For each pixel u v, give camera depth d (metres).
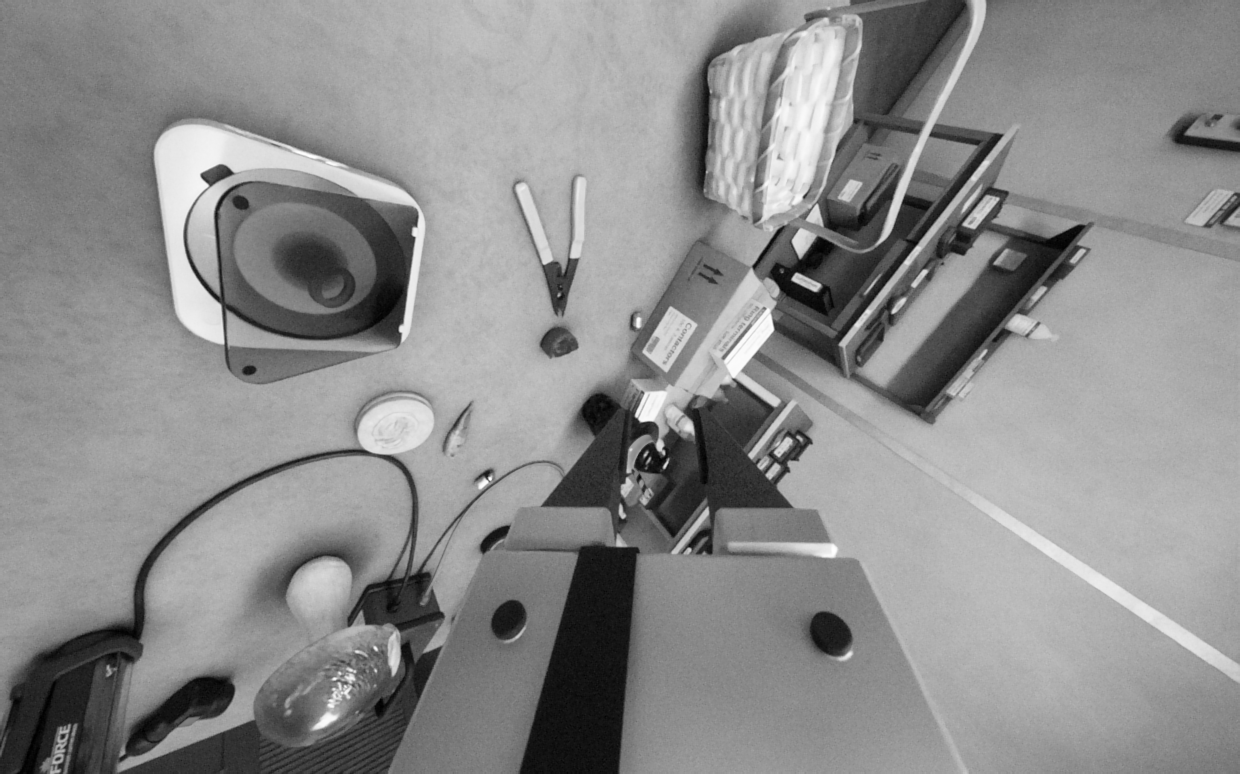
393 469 0.442
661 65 0.374
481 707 0.054
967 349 1.792
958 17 2.089
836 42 0.394
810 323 1.675
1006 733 1.492
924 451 1.810
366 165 0.274
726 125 0.407
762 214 0.420
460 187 0.321
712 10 0.375
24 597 0.289
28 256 0.206
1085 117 1.713
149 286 0.240
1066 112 1.754
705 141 0.464
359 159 0.270
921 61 2.117
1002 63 1.935
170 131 0.199
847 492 1.957
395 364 0.372
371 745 1.503
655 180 0.449
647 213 0.470
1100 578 1.432
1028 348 1.672
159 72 0.200
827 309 1.970
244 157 0.220
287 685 0.321
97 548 0.301
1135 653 1.356
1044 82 1.822
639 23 0.339
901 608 1.746
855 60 0.394
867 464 1.931
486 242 0.362
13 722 0.288
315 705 0.323
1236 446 1.320
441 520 0.548
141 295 0.240
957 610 1.639
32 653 0.313
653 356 0.573
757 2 0.402
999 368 1.714
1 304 0.209
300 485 0.380
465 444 0.494
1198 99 1.528
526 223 0.377
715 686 0.054
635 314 0.559
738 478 0.101
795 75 0.433
